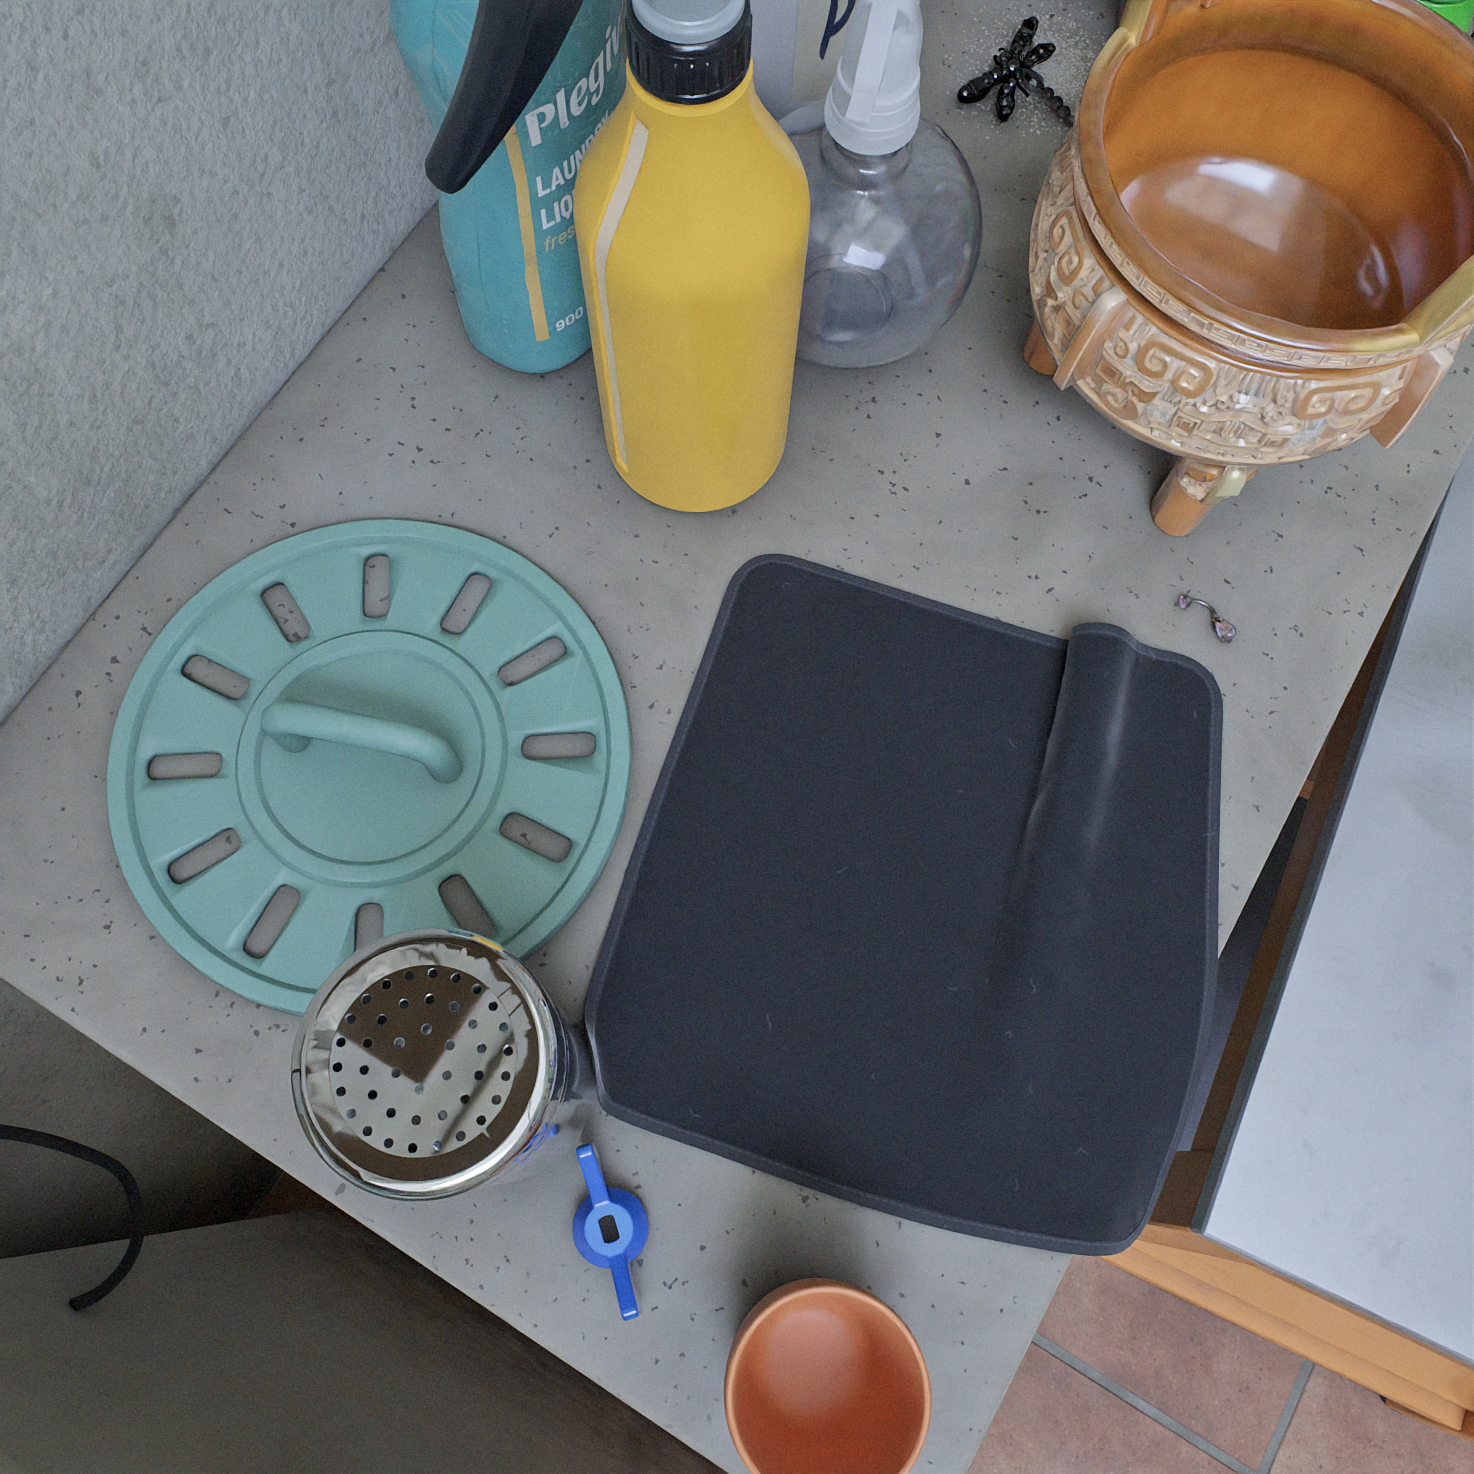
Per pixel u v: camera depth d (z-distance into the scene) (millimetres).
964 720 486
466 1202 432
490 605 493
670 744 480
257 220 480
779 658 492
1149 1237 644
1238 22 424
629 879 465
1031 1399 1110
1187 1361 1122
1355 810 578
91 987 450
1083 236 409
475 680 480
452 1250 427
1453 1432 1008
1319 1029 548
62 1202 780
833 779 478
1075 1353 1122
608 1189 425
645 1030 449
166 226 441
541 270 466
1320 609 505
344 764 471
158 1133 858
